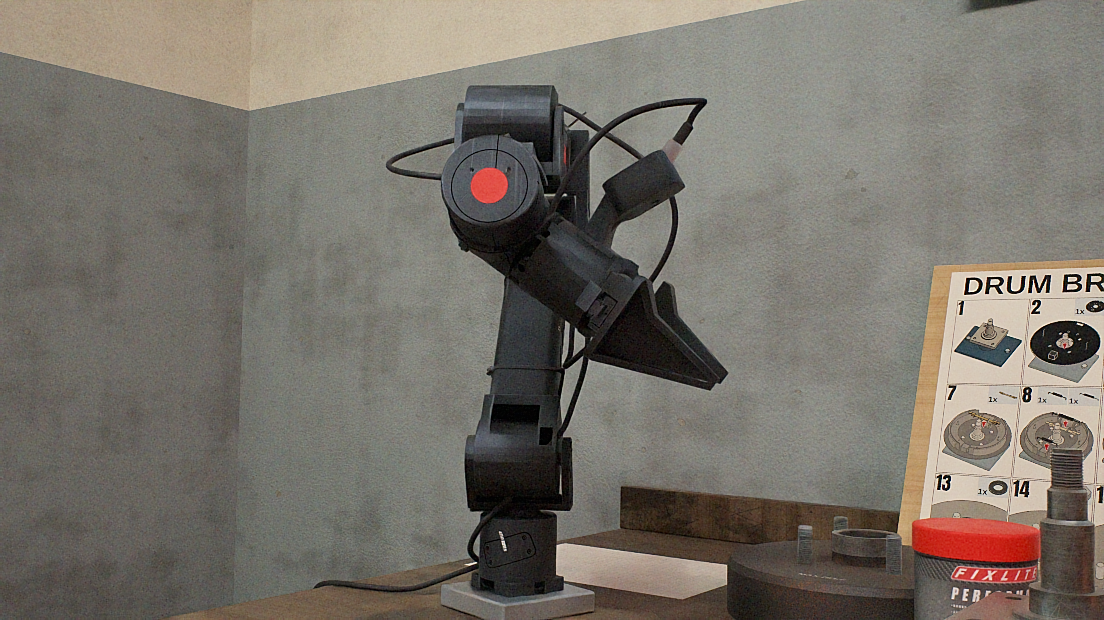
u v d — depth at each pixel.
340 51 1.667
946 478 0.998
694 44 1.291
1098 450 0.935
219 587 1.736
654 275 0.824
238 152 1.777
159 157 1.662
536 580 0.839
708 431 1.254
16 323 1.484
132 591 1.615
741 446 1.228
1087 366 0.970
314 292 1.675
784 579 0.794
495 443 0.824
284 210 1.728
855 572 0.818
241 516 1.755
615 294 0.675
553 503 0.846
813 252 1.187
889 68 1.146
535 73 1.434
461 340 1.489
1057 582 0.543
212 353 1.732
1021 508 0.950
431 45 1.551
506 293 0.940
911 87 1.131
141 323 1.634
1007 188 1.069
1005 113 1.073
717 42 1.272
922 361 1.062
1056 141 1.044
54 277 1.527
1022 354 1.008
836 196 1.175
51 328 1.523
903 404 1.120
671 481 1.280
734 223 1.247
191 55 1.709
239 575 1.750
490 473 0.822
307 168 1.700
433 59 1.547
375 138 1.611
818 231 1.185
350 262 1.630
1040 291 1.023
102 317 1.584
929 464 1.013
